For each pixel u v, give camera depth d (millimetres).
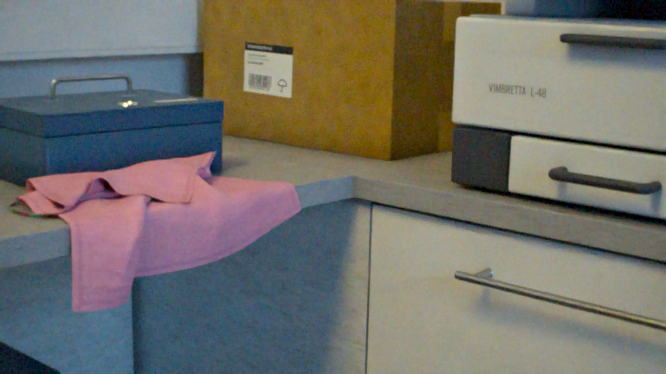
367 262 1271
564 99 1061
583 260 1061
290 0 1438
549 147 1081
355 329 1300
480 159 1150
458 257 1173
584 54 1038
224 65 1544
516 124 1106
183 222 1043
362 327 1291
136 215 989
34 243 915
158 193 1067
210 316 1500
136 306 1627
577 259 1065
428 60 1396
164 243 1031
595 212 1068
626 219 1037
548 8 1212
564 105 1062
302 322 1366
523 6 1198
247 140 1514
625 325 1036
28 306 1465
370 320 1280
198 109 1204
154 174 1095
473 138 1152
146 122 1154
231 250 1098
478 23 1122
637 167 1014
